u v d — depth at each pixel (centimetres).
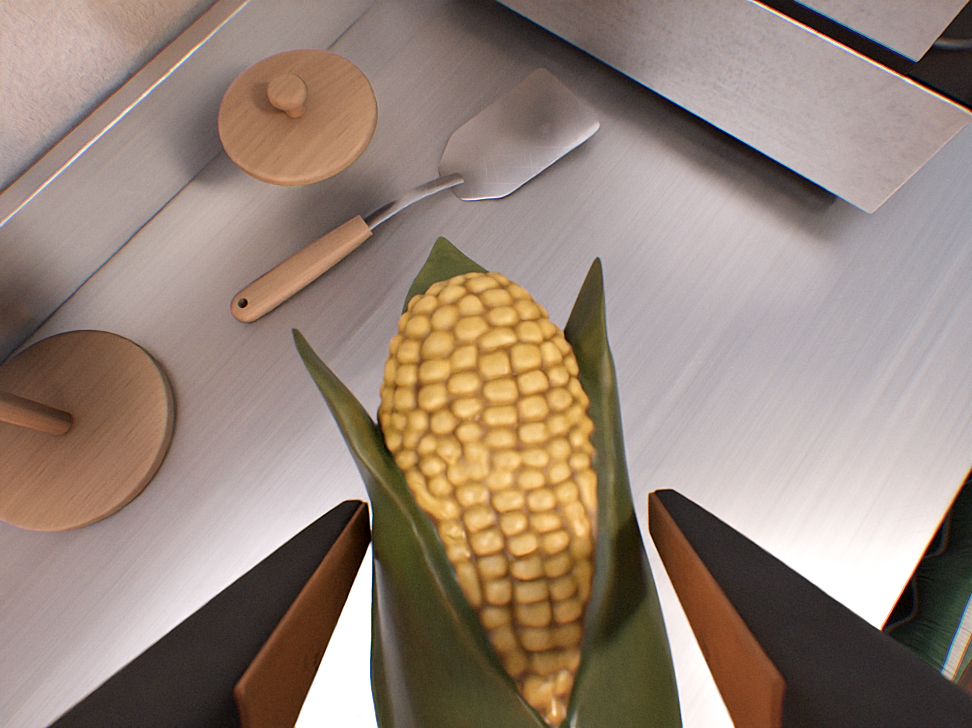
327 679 40.4
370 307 48.3
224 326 48.3
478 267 13.9
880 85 37.6
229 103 44.5
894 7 33.7
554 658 9.6
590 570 9.9
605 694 9.8
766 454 43.7
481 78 54.6
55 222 44.5
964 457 43.1
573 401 10.5
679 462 43.8
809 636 6.9
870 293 47.1
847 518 42.2
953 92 35.5
